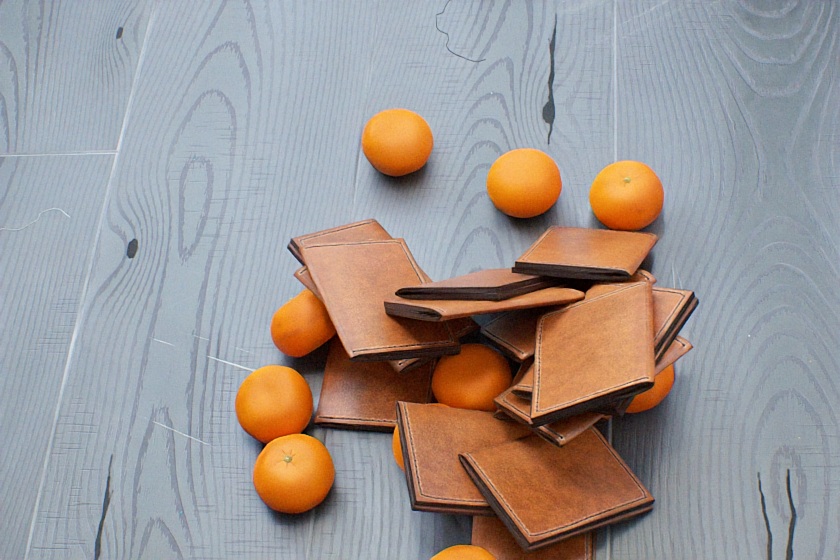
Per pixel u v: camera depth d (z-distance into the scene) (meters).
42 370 1.134
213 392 1.107
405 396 1.078
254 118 1.252
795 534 0.995
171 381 1.116
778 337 1.082
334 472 1.041
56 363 1.136
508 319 1.083
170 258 1.180
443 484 0.979
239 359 1.121
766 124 1.192
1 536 1.057
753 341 1.082
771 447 1.033
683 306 0.993
